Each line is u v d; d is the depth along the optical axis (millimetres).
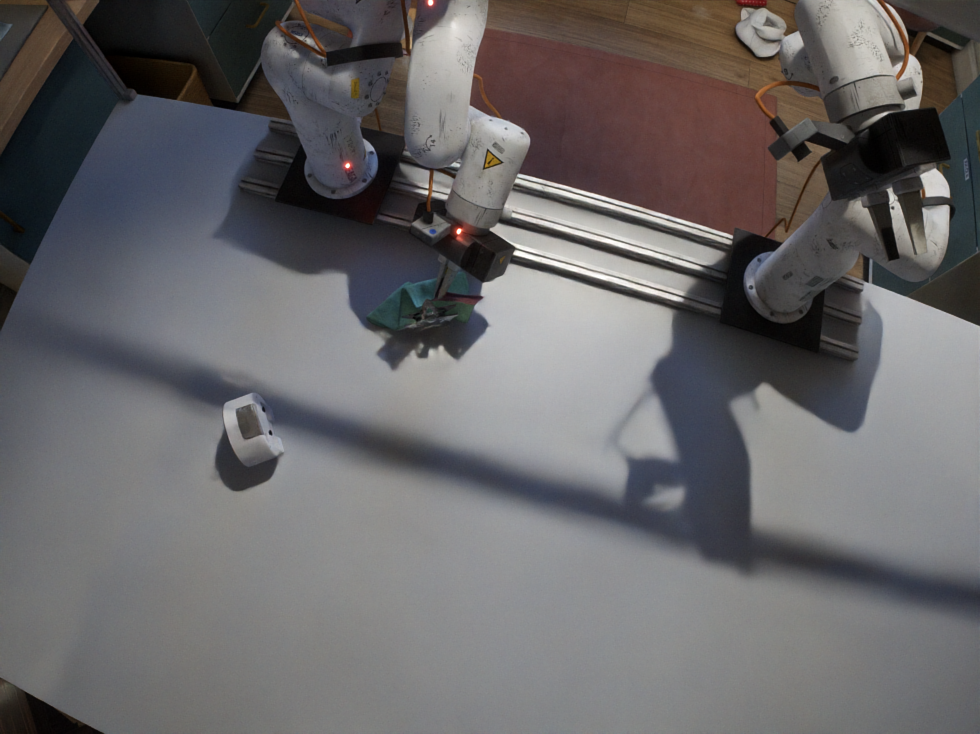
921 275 678
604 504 897
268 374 940
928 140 432
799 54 566
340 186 983
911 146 433
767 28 2062
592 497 899
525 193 1030
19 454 894
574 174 1976
